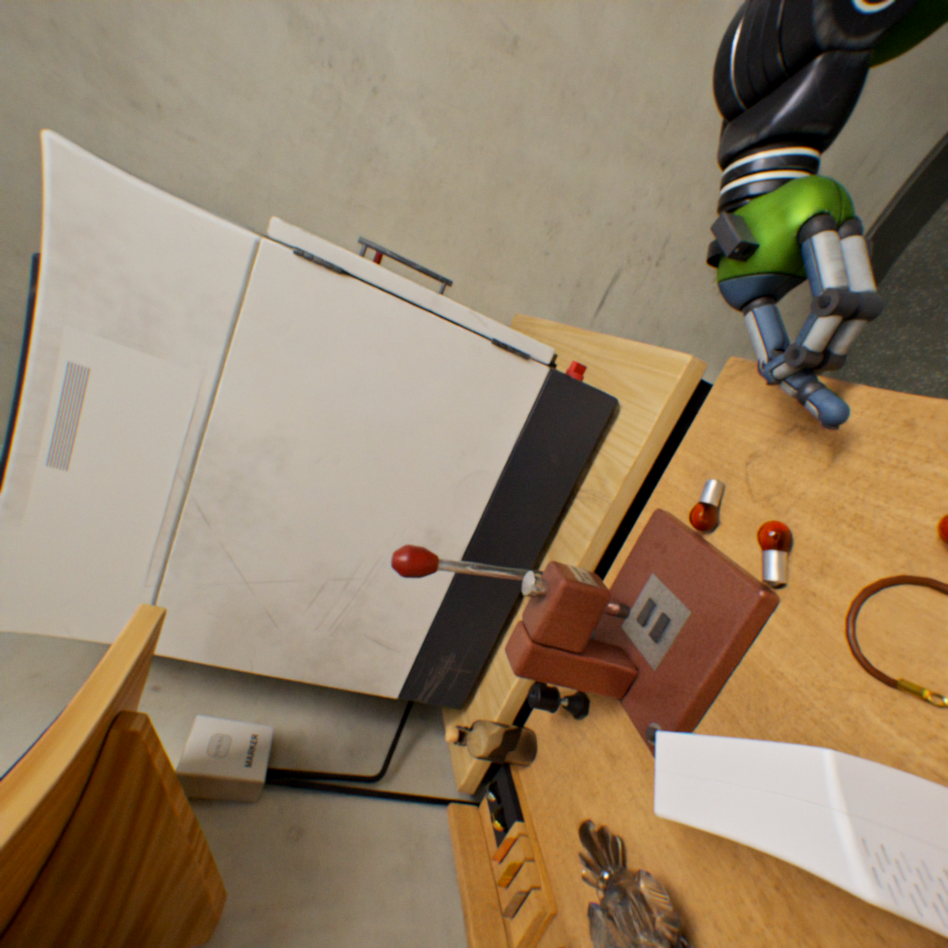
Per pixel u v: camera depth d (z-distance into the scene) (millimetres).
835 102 346
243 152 928
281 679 765
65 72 869
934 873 234
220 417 512
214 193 941
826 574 351
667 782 307
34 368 466
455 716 757
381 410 542
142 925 449
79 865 415
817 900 310
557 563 424
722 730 385
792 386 357
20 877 359
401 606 634
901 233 1230
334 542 585
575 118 1016
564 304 1143
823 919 307
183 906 454
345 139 951
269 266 474
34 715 587
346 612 621
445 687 694
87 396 481
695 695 393
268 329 492
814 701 333
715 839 365
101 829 408
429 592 635
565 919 470
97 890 427
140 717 395
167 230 448
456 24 927
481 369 547
